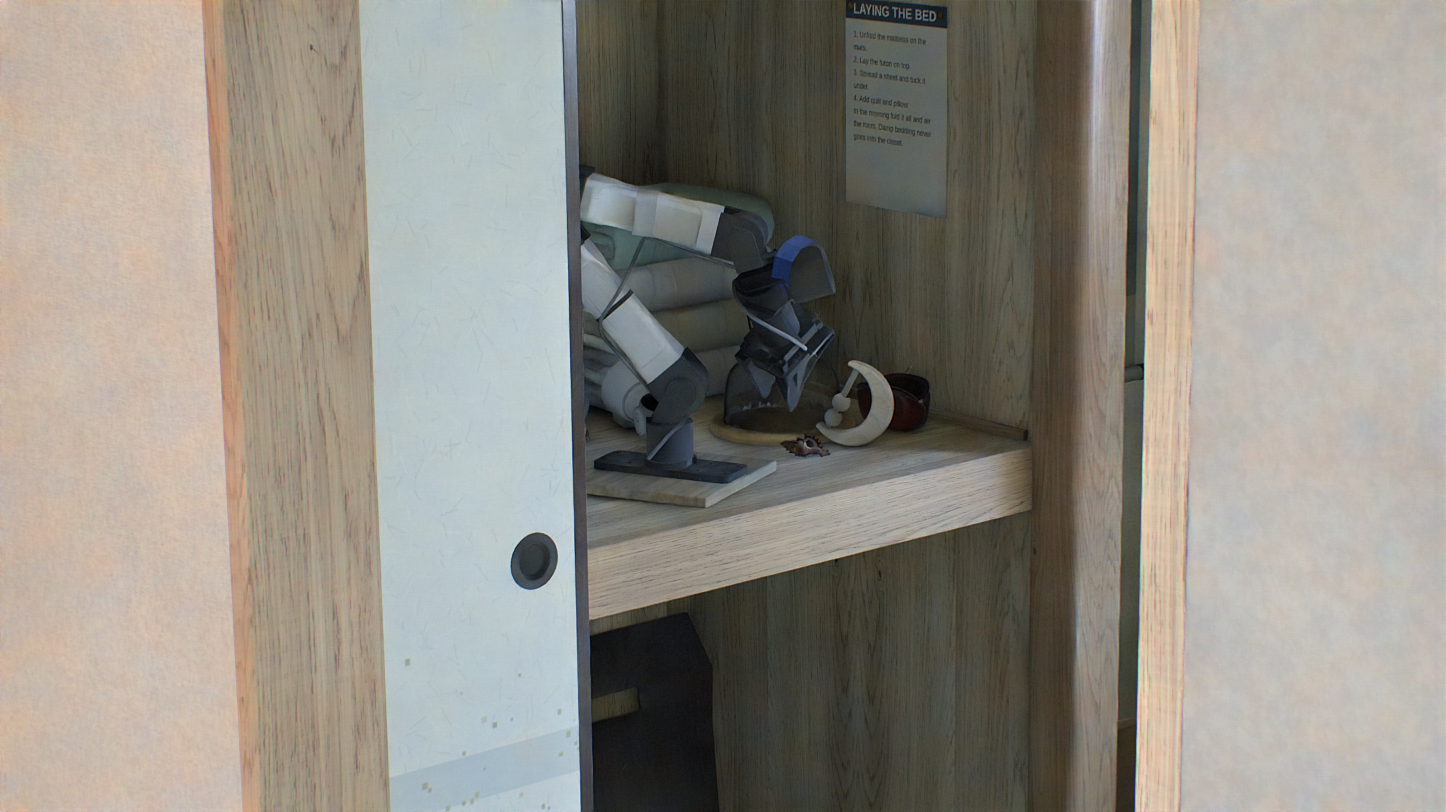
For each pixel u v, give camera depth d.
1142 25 4.819
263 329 2.135
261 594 2.171
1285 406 1.418
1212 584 1.472
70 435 2.365
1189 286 1.451
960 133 4.170
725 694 4.784
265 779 2.201
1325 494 1.407
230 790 2.249
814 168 4.420
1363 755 1.414
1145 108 4.856
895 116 4.266
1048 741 4.186
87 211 2.284
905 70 4.235
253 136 2.103
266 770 2.200
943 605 4.348
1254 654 1.457
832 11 4.337
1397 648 1.388
